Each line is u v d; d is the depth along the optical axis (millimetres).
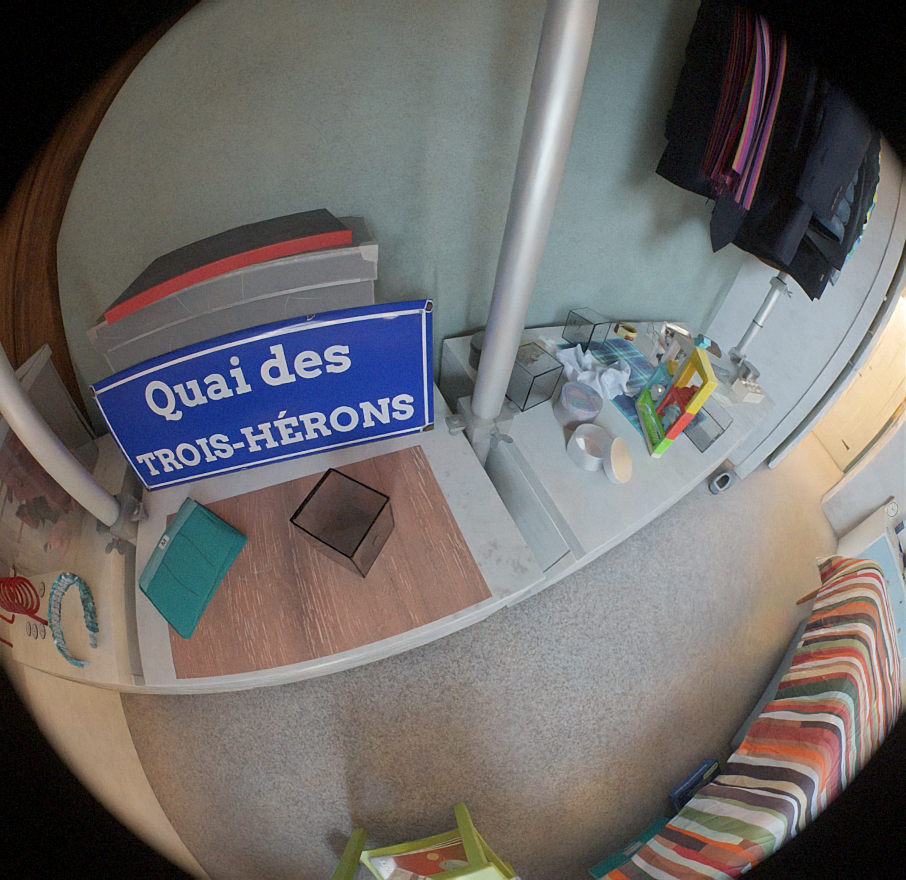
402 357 375
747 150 159
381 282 529
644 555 957
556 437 494
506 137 379
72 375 255
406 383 400
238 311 260
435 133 341
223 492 350
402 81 247
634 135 408
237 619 253
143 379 236
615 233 632
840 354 611
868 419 1155
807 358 789
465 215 486
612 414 552
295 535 335
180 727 353
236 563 295
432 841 279
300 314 298
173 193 218
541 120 163
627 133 403
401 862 209
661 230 665
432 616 301
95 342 170
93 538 233
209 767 303
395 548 346
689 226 680
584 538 382
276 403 340
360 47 173
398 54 203
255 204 314
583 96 322
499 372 383
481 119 340
